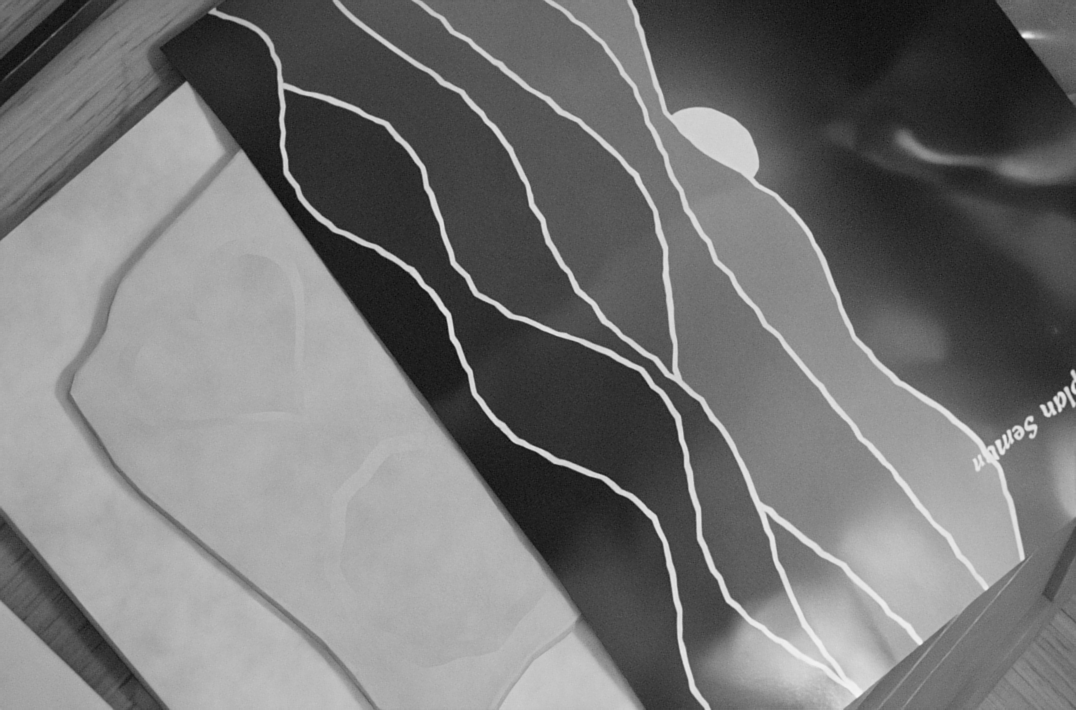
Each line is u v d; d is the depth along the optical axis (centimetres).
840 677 67.0
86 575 67.1
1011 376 70.0
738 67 74.0
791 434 68.2
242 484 67.5
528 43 73.2
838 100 73.6
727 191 71.3
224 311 69.6
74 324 70.1
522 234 70.6
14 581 68.2
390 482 67.5
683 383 68.6
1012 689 162.5
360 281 69.9
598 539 66.7
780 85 73.8
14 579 68.2
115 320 69.5
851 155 73.1
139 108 74.3
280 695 65.7
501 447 67.8
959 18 71.8
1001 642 141.4
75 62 74.9
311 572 66.4
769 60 74.1
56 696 64.9
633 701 65.6
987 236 72.4
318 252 70.3
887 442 68.5
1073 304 71.5
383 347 69.2
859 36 73.0
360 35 73.3
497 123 72.0
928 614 68.0
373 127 72.0
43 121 74.1
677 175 71.4
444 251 70.3
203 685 65.8
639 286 69.9
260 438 68.0
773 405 68.5
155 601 66.8
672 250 70.3
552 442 67.9
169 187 71.9
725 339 69.2
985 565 68.7
